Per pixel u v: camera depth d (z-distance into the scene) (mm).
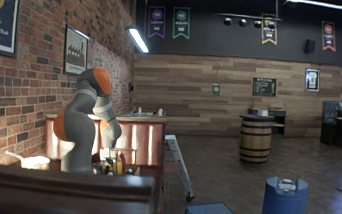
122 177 695
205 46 8163
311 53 8142
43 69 2294
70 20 2864
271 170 4406
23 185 641
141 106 8275
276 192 1786
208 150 6032
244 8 8073
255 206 2919
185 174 3102
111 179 673
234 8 8076
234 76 8195
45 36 2279
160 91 8241
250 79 8196
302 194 1731
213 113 8272
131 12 7035
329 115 6907
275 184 1863
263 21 8076
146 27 8138
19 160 1864
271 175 4117
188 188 3113
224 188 3555
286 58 8162
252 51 8160
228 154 5653
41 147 2294
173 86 8229
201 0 8070
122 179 679
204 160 5109
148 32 8148
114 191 641
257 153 4765
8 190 522
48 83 2419
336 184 3498
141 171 1842
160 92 8243
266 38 8098
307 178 3877
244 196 3246
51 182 641
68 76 2938
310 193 3226
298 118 8263
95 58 4007
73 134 1289
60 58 2675
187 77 8208
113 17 5047
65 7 2678
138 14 8113
